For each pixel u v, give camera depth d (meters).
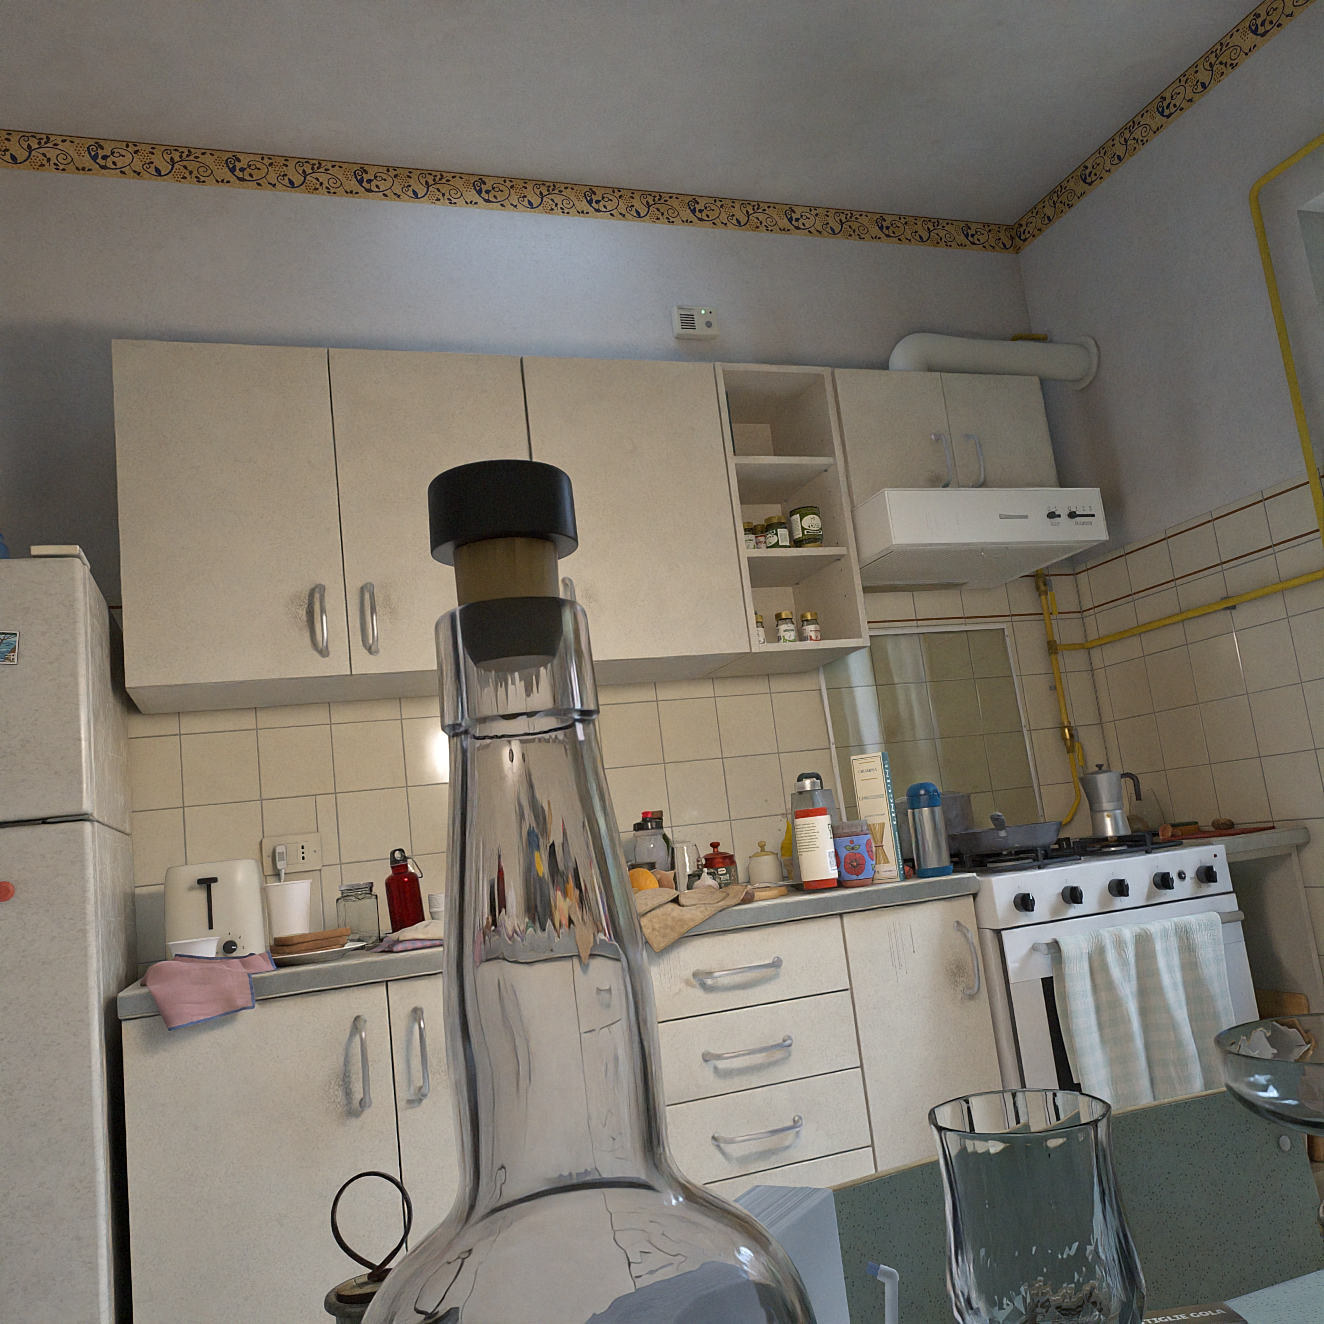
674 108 2.697
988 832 2.332
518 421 2.403
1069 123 2.944
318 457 2.247
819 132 2.857
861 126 2.853
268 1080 1.783
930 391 2.778
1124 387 3.029
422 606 2.260
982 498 2.598
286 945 1.897
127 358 2.161
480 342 2.774
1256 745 2.685
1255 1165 0.756
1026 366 3.059
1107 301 3.070
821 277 3.150
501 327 2.800
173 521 2.133
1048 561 2.864
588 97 2.622
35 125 2.499
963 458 2.773
